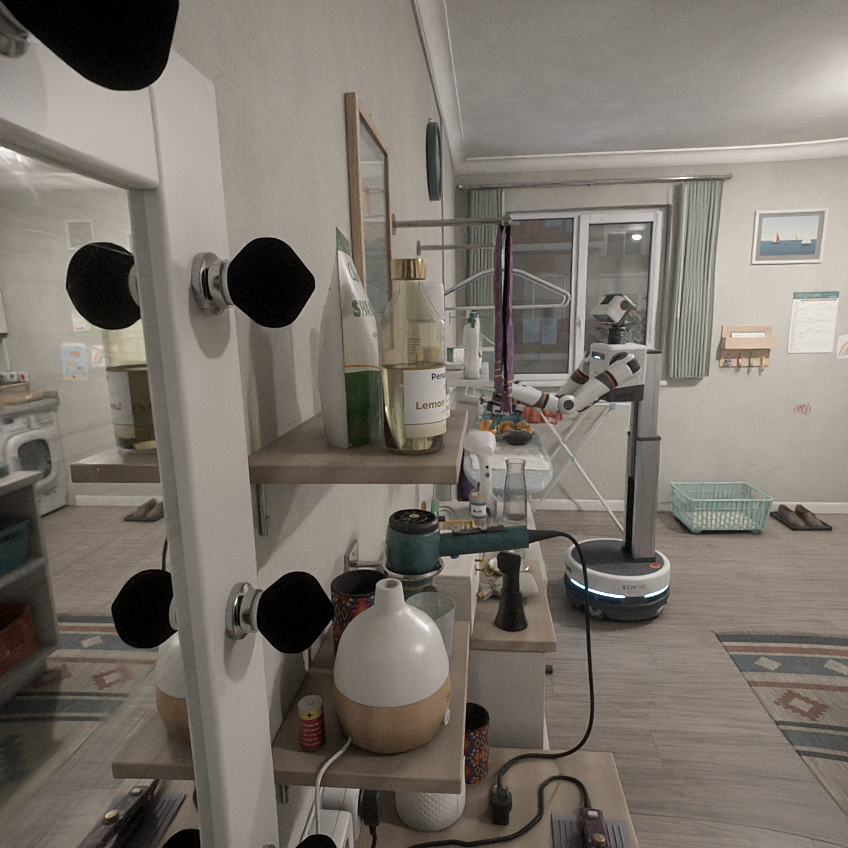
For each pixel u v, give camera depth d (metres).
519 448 2.760
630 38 2.310
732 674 2.527
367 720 0.588
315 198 0.786
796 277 4.131
